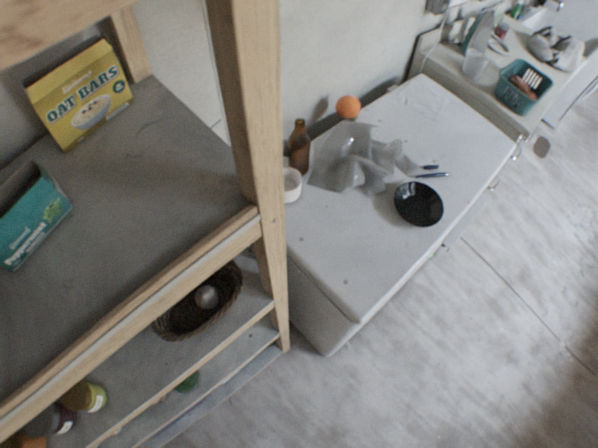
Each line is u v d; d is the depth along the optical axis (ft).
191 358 2.151
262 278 2.164
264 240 1.515
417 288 5.600
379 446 4.379
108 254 1.223
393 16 3.268
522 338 5.097
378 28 3.276
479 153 3.431
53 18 0.361
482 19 3.553
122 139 1.508
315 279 2.791
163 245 1.246
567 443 4.174
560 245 5.992
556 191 6.688
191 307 2.321
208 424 4.525
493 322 5.273
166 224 1.288
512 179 6.779
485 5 4.651
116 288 1.159
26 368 0.978
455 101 3.838
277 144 1.055
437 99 3.825
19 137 1.490
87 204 1.332
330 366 5.005
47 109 1.224
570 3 5.675
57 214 1.246
